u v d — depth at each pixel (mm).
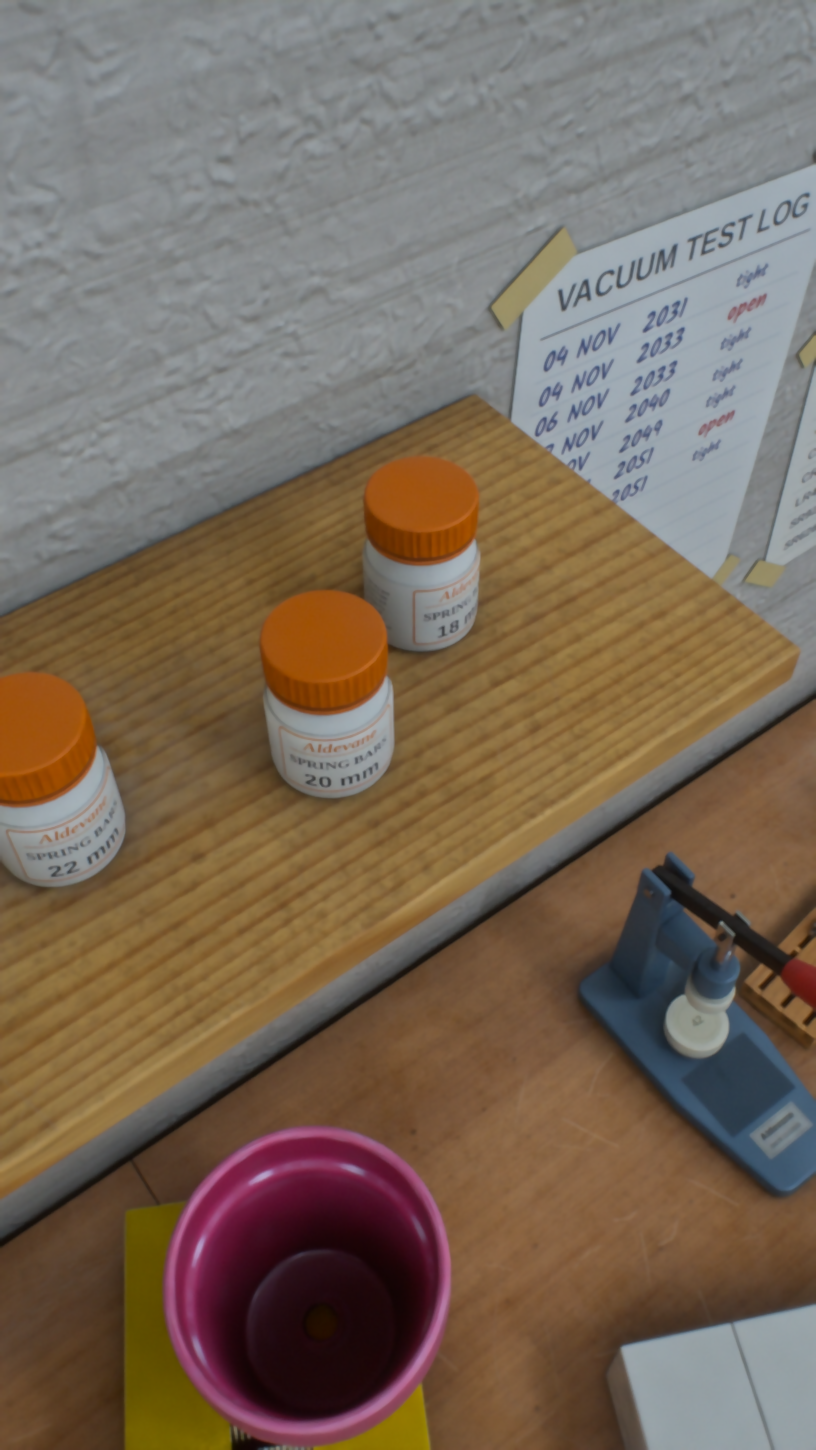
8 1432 746
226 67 402
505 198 512
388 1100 872
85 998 385
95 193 402
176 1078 382
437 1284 607
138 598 491
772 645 475
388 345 524
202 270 445
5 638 478
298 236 461
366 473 538
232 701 458
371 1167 666
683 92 536
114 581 497
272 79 414
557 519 519
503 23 456
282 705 404
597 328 600
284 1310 705
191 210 427
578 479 535
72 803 383
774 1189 820
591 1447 740
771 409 752
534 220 530
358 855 417
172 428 482
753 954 756
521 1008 915
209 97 405
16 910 404
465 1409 752
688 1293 793
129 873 413
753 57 548
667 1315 785
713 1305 788
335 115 438
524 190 515
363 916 402
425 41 441
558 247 547
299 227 459
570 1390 758
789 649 473
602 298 588
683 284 619
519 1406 753
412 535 426
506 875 957
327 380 516
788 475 818
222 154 421
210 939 397
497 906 985
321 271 478
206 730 450
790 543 886
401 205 481
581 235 554
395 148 462
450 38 447
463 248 515
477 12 447
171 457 491
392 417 554
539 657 471
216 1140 855
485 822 425
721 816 1020
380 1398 574
